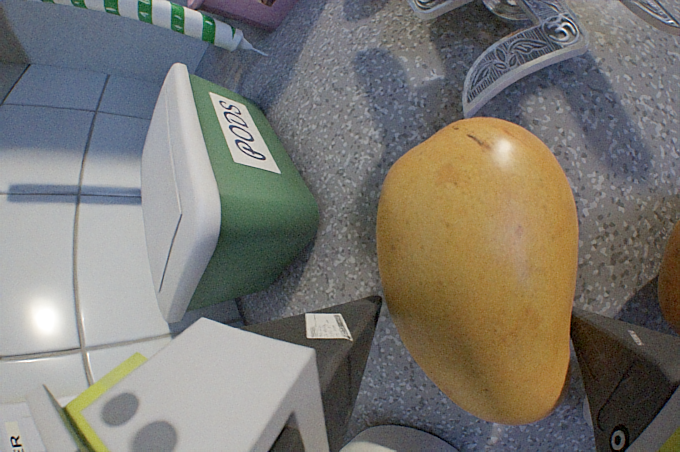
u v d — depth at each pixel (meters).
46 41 0.148
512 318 0.052
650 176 0.053
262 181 0.136
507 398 0.056
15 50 0.113
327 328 0.060
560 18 0.053
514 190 0.051
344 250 0.157
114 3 0.092
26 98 0.142
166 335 0.179
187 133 0.109
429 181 0.063
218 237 0.106
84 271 0.150
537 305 0.050
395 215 0.072
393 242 0.073
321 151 0.168
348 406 0.059
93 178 0.192
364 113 0.146
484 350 0.057
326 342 0.052
